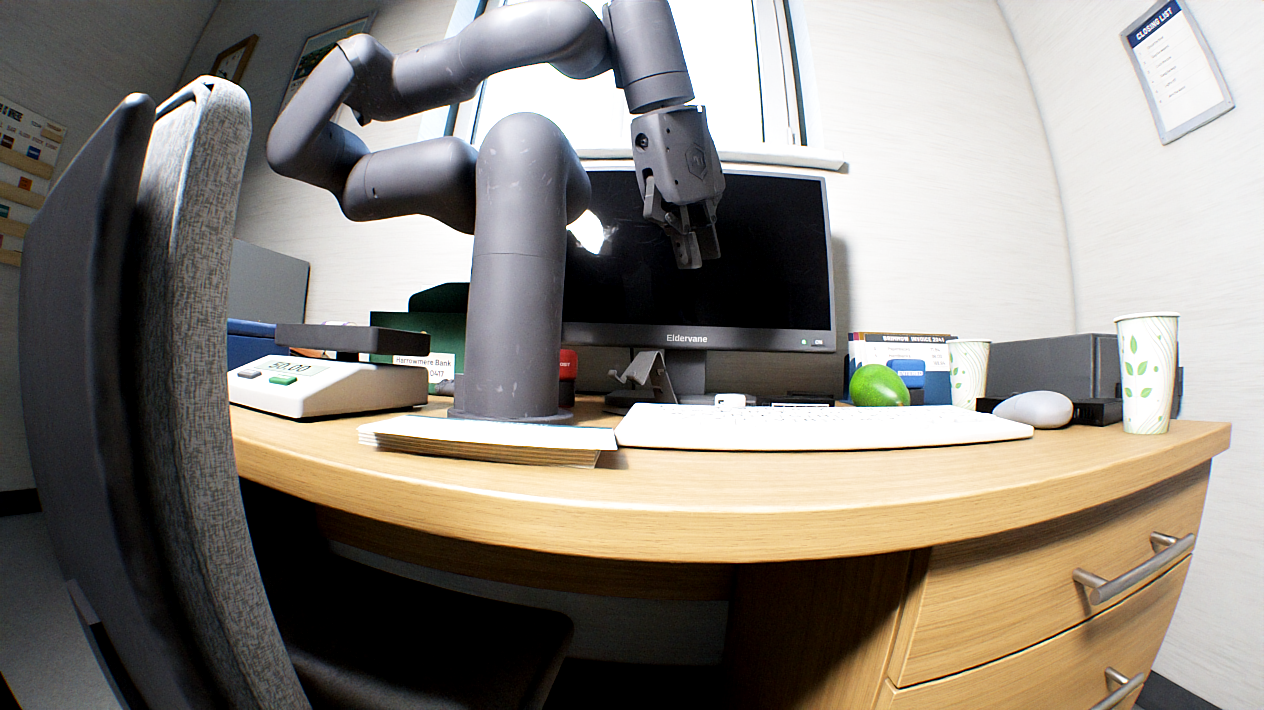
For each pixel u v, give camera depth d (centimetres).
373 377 36.7
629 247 72.9
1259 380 24.1
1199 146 36.1
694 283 71.5
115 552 5.4
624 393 69.9
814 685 30.3
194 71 109.9
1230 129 25.2
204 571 8.2
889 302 89.0
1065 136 82.7
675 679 82.7
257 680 8.4
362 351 36.1
